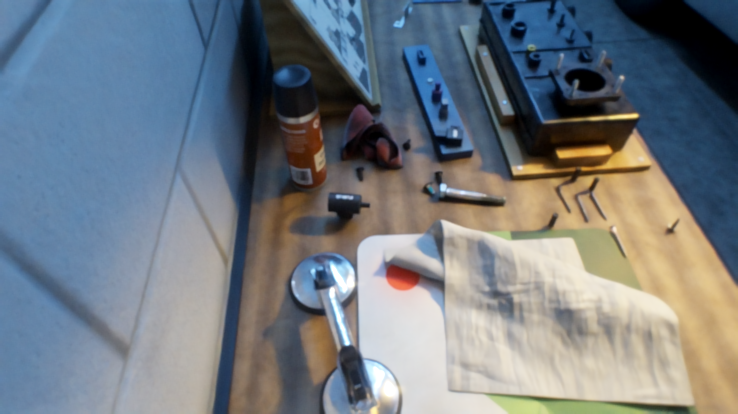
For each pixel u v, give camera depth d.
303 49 0.755
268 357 0.552
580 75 0.705
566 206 0.674
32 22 0.274
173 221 0.458
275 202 0.702
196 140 0.542
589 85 0.709
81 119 0.312
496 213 0.672
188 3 0.547
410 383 0.523
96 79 0.334
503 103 0.771
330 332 0.569
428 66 0.872
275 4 0.695
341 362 0.505
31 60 0.267
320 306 0.577
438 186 0.709
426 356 0.542
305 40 0.743
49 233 0.271
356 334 0.566
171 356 0.431
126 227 0.362
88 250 0.309
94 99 0.330
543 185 0.701
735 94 2.140
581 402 0.503
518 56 0.772
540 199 0.685
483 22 0.898
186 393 0.460
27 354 0.247
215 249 0.586
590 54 0.742
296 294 0.594
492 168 0.727
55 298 0.278
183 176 0.499
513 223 0.659
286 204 0.699
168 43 0.476
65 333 0.280
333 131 0.796
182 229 0.481
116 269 0.343
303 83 0.574
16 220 0.246
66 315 0.283
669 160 1.901
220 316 0.596
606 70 0.690
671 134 1.995
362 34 0.939
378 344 0.553
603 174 0.710
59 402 0.270
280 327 0.575
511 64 0.766
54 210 0.277
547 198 0.685
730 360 0.527
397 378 0.527
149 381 0.384
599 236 0.636
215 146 0.616
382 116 0.816
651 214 0.659
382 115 0.817
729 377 0.516
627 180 0.700
